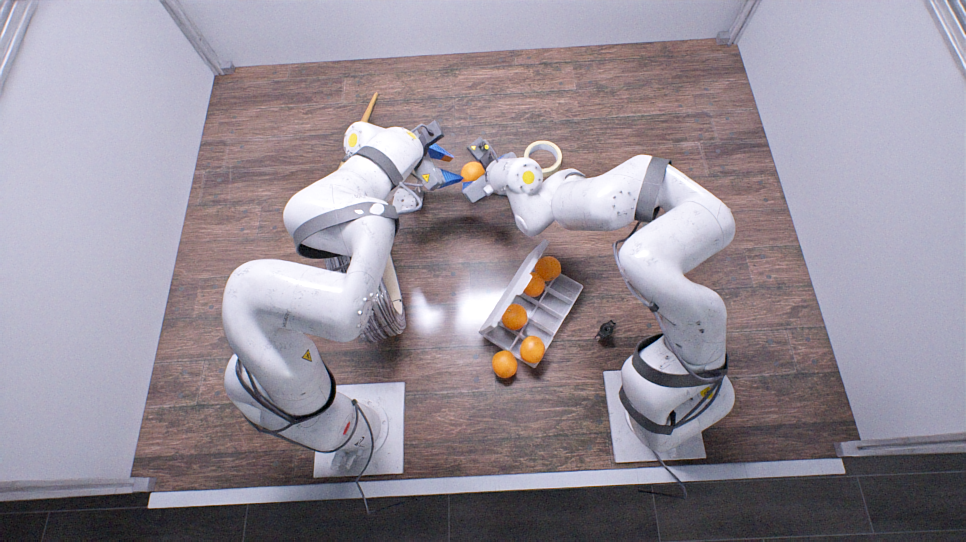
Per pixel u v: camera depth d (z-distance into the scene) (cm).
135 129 115.5
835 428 107.1
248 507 174.0
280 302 60.4
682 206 69.8
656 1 137.0
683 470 105.2
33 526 173.9
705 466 105.4
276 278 61.1
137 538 171.4
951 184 82.0
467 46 148.4
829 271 113.2
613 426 107.9
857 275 104.5
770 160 133.0
